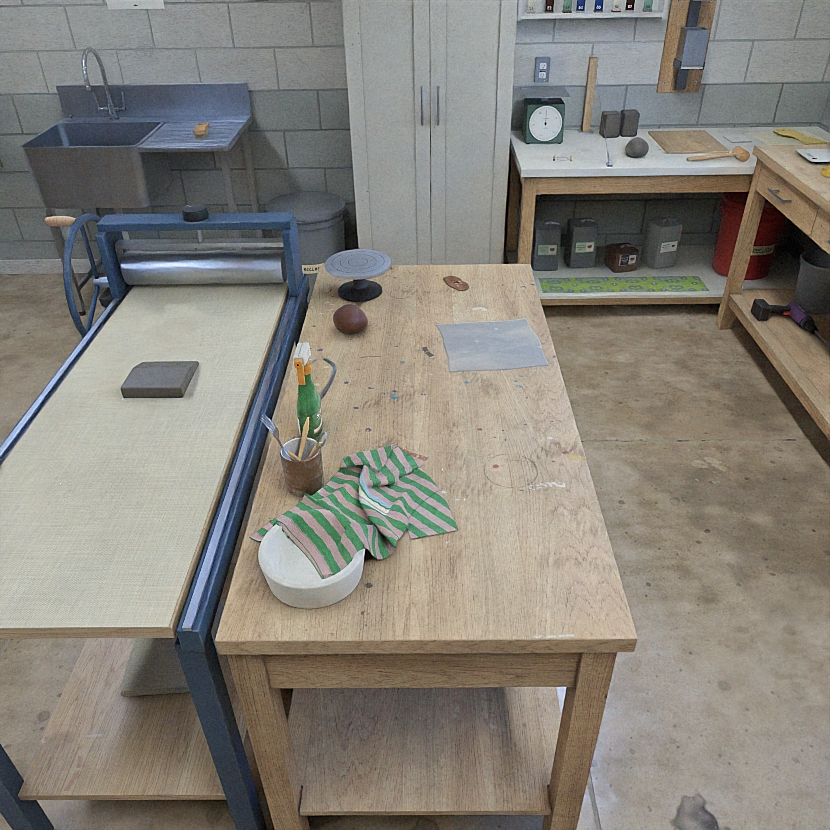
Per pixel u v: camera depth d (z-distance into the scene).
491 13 3.161
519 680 1.312
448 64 3.280
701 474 2.816
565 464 1.561
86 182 3.522
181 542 1.388
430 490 1.493
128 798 1.624
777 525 2.584
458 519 1.428
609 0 3.571
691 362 3.485
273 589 1.255
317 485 1.484
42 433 1.680
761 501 2.686
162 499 1.489
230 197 3.583
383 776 1.644
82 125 3.793
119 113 3.863
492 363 1.900
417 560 1.342
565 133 3.857
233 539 1.457
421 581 1.301
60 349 3.674
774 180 3.135
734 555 2.471
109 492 1.509
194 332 2.061
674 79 3.762
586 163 3.425
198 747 1.705
